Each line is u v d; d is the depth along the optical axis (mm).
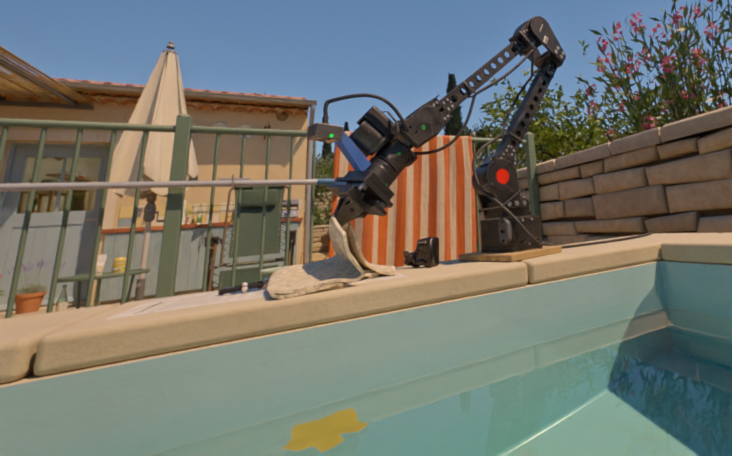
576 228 2234
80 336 405
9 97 4930
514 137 867
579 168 2265
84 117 5274
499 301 647
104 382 406
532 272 693
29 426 375
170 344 437
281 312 495
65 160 5240
